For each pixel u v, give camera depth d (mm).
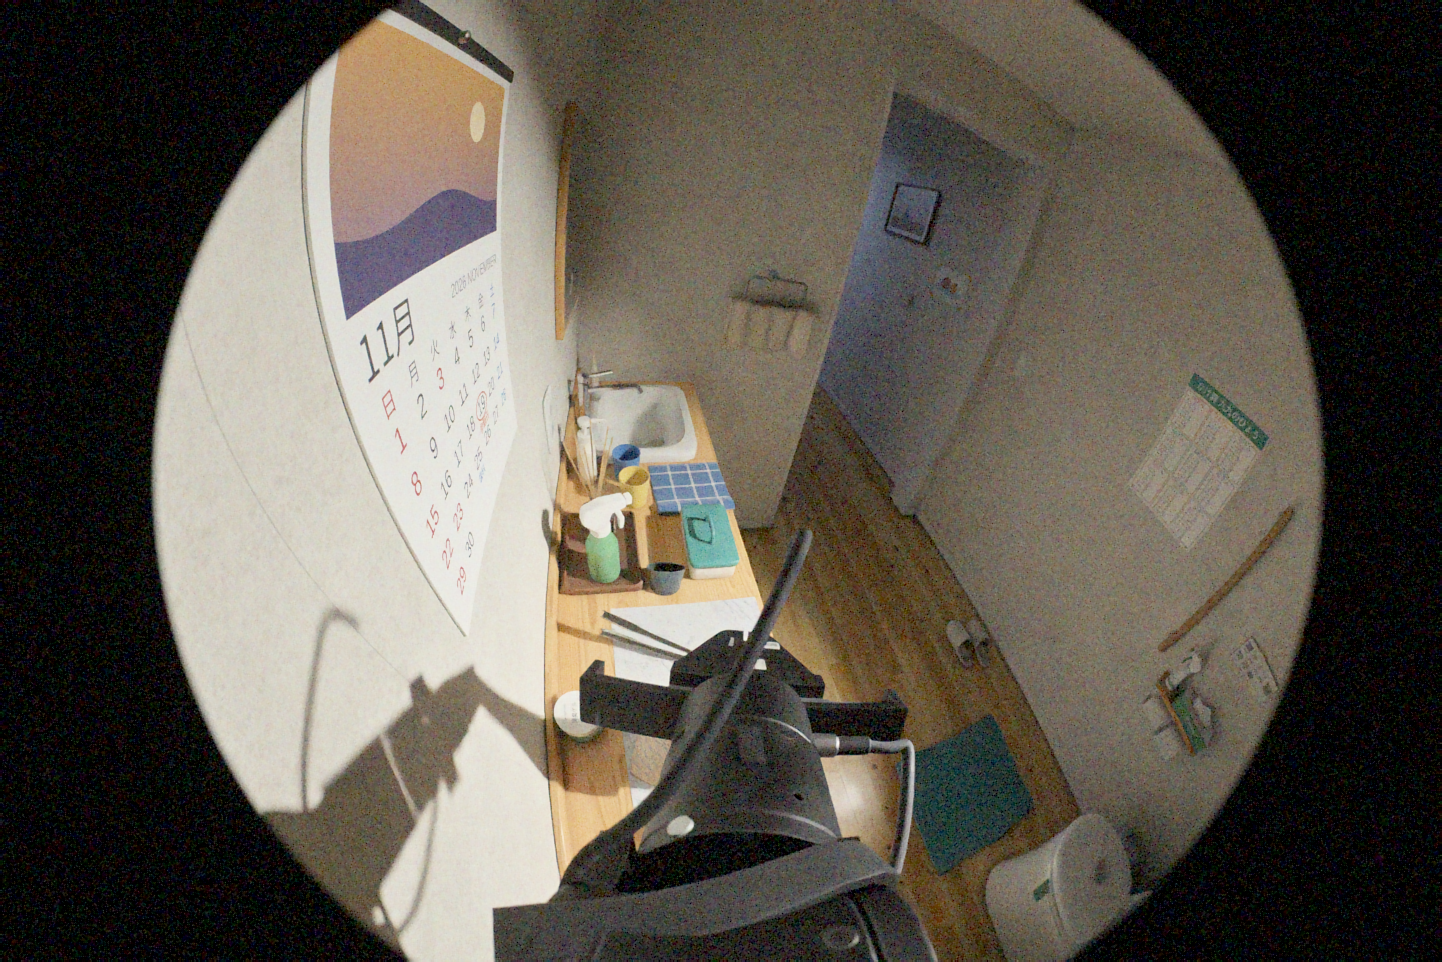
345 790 81
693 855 68
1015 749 1229
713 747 105
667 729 159
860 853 63
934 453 2024
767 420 1623
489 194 269
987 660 1571
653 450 1029
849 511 2253
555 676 559
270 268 64
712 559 763
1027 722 1329
